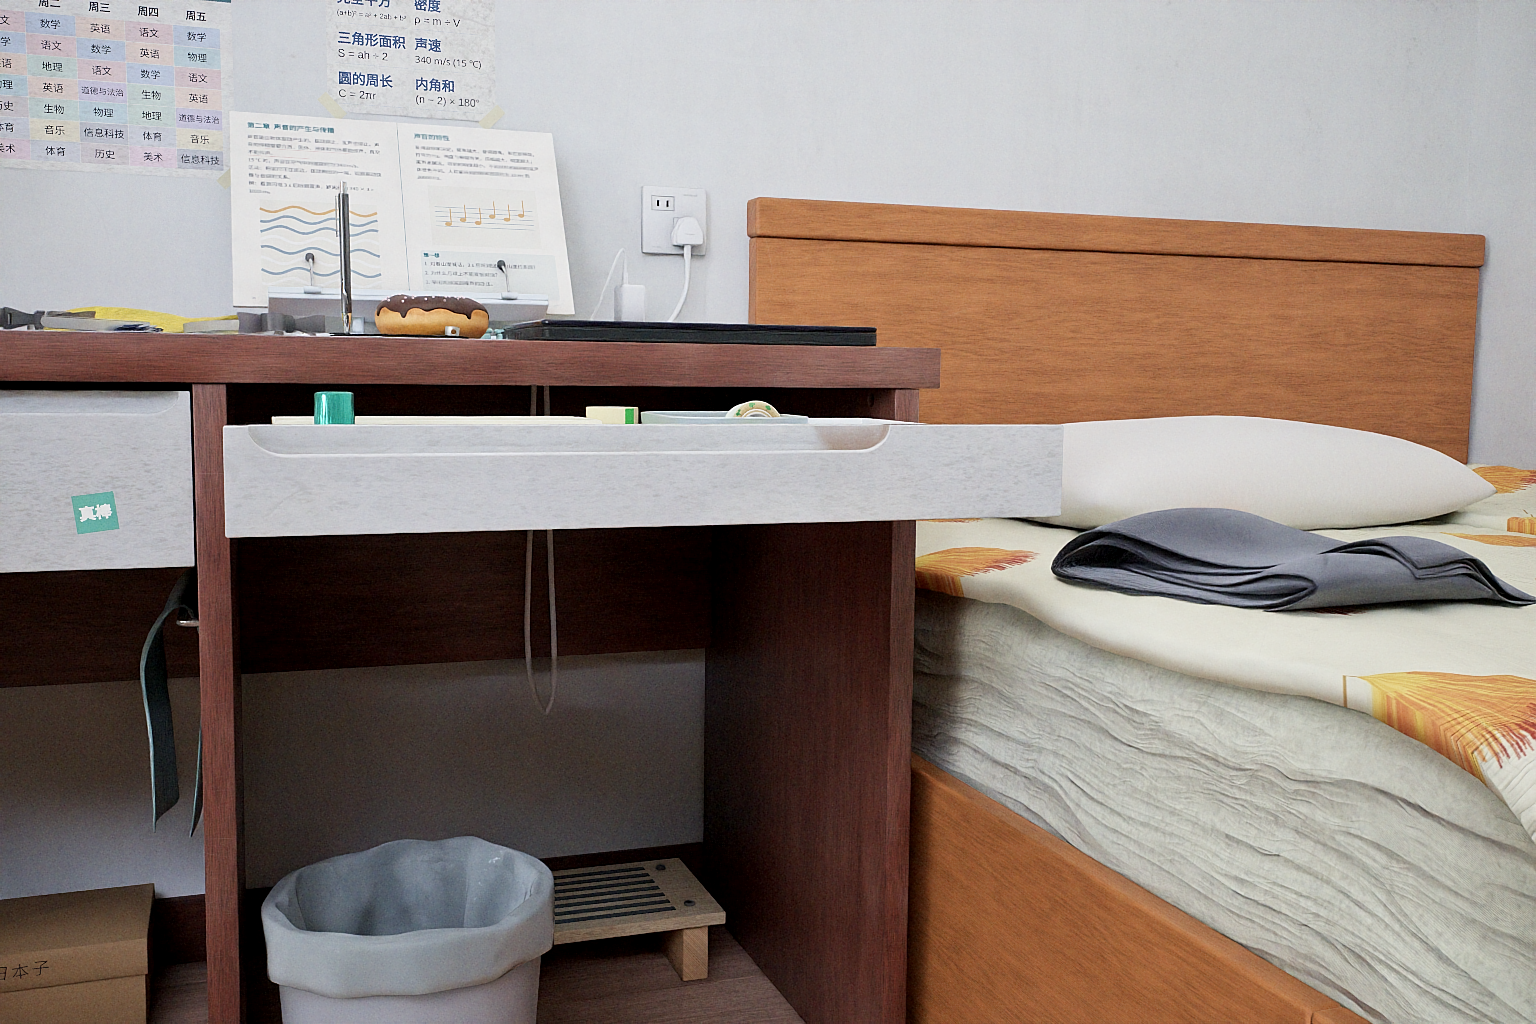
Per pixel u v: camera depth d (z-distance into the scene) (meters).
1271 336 2.143
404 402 1.739
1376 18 2.216
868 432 1.024
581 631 1.840
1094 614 1.181
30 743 1.683
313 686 1.783
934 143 1.991
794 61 1.913
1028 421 2.020
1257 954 0.998
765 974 1.724
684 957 1.706
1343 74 2.206
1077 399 2.043
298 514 0.884
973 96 2.004
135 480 1.131
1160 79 2.101
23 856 1.692
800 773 1.597
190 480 1.144
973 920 1.333
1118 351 2.058
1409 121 2.256
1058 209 2.065
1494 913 0.819
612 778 1.924
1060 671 1.237
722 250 1.904
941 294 1.956
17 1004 1.511
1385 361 2.217
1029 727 1.306
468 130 1.726
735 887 1.826
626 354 1.247
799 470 0.992
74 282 1.652
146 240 1.672
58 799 1.699
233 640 1.215
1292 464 1.646
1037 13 2.024
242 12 1.683
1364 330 2.198
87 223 1.650
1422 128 2.266
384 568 1.750
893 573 1.357
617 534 1.843
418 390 1.743
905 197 1.985
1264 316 2.135
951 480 1.032
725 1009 1.641
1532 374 2.198
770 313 1.877
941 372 1.968
